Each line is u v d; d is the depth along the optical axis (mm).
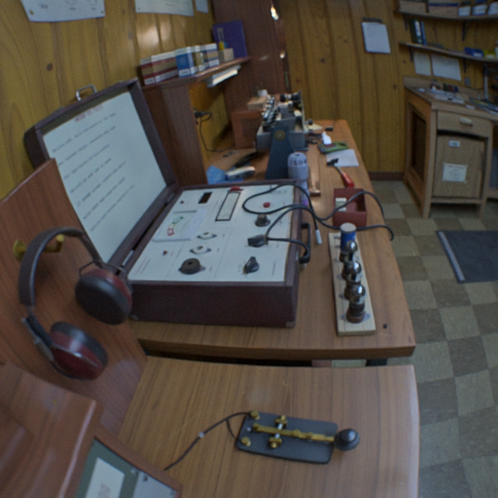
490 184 2170
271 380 578
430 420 1045
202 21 1394
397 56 2085
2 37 344
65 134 572
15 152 455
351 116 2507
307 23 2078
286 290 571
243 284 582
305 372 580
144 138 877
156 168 929
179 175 1025
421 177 2340
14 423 175
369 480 373
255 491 397
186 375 610
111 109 729
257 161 1382
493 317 1368
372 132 2552
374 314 627
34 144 467
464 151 1849
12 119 420
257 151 1386
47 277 384
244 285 581
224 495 394
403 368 542
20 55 385
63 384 386
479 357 1208
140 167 848
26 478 161
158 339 657
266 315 617
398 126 2465
